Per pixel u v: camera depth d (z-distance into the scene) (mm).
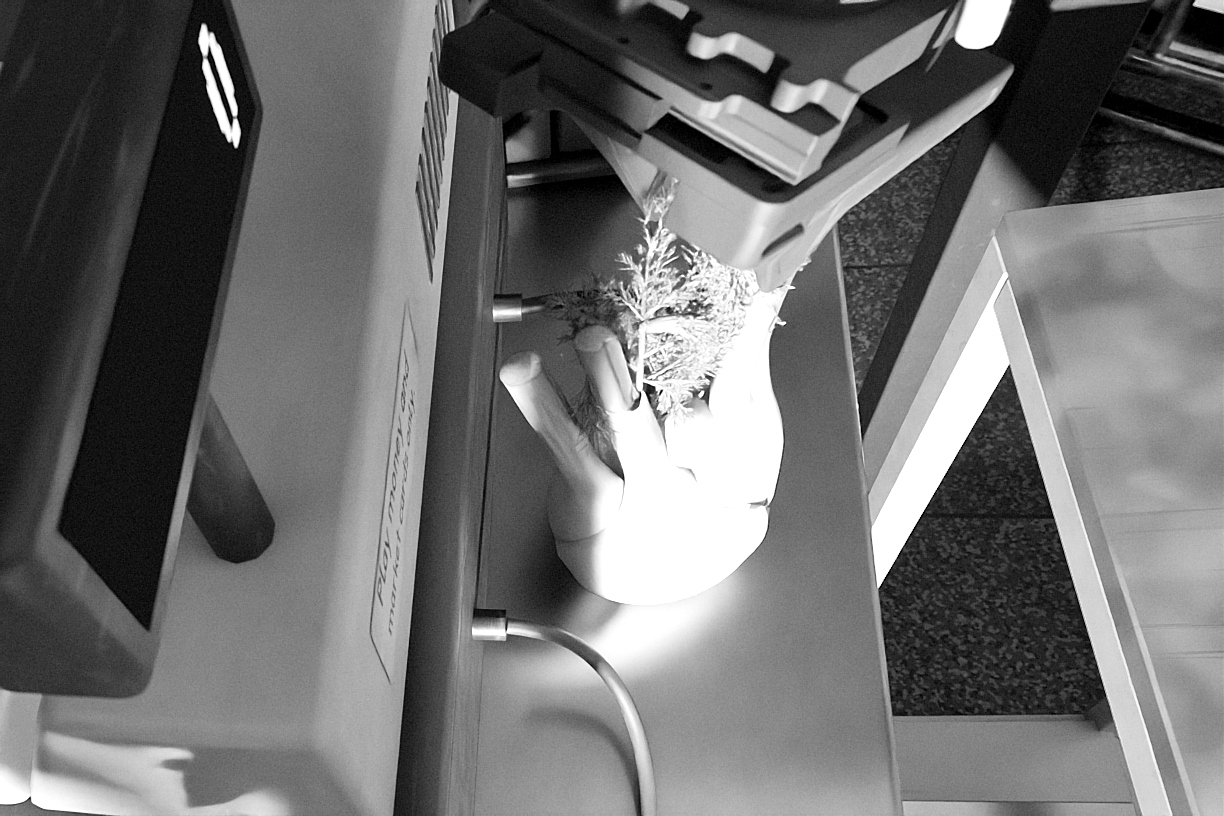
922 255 809
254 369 300
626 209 553
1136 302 477
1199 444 443
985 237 742
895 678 1275
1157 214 494
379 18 354
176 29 186
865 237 1557
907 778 1085
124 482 167
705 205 215
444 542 373
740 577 452
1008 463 1359
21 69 181
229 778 283
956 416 619
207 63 200
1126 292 480
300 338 301
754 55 207
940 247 768
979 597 1294
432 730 344
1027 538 1311
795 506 460
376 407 291
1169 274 479
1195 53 1419
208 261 203
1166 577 423
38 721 276
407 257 337
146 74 176
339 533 271
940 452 652
